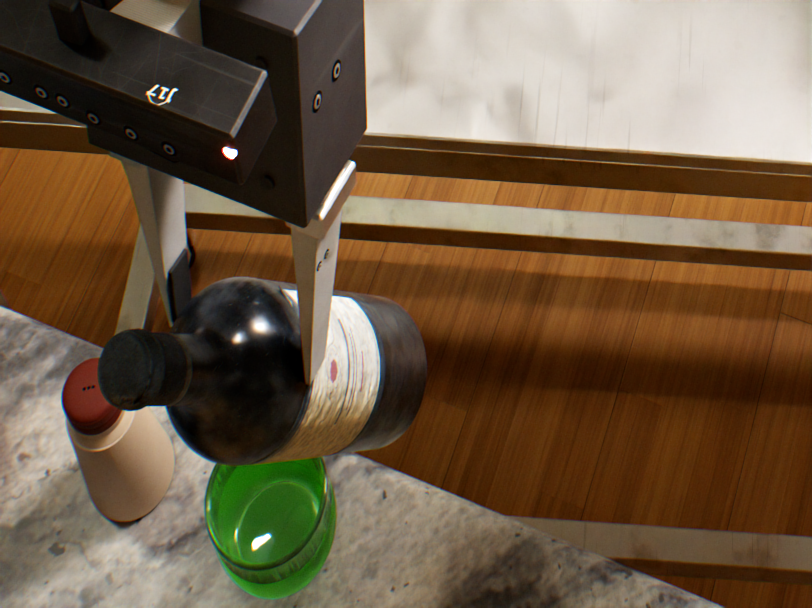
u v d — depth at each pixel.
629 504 2.054
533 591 1.069
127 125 0.614
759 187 1.300
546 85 1.297
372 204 2.099
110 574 1.066
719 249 2.084
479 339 2.161
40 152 2.281
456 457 2.078
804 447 2.100
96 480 1.048
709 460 2.087
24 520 1.082
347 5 0.686
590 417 2.111
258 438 0.766
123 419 1.030
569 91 1.295
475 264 2.216
